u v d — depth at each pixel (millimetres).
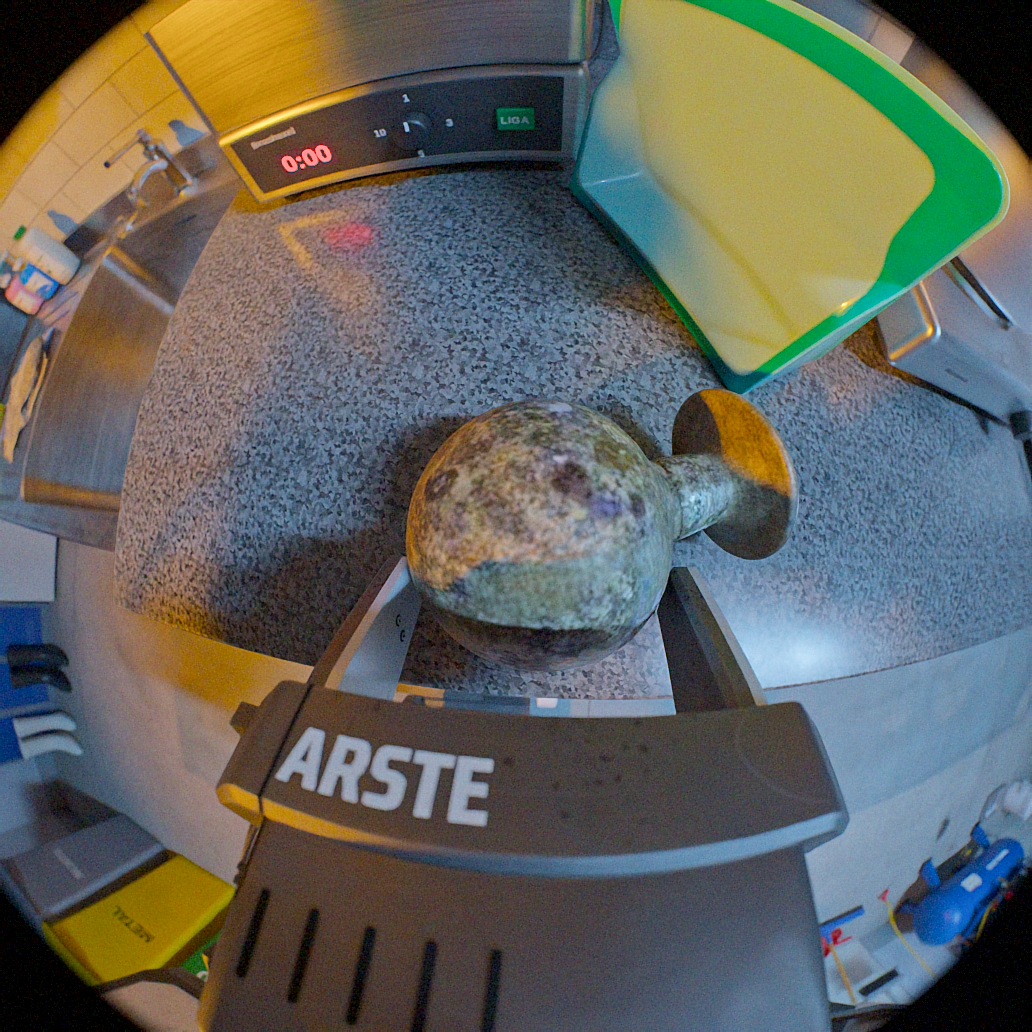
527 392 174
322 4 56
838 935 673
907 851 741
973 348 102
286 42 73
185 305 202
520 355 176
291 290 193
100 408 431
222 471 179
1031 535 137
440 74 117
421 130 147
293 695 54
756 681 67
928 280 108
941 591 145
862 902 722
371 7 66
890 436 160
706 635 82
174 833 969
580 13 75
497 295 182
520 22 83
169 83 151
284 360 185
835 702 931
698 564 159
